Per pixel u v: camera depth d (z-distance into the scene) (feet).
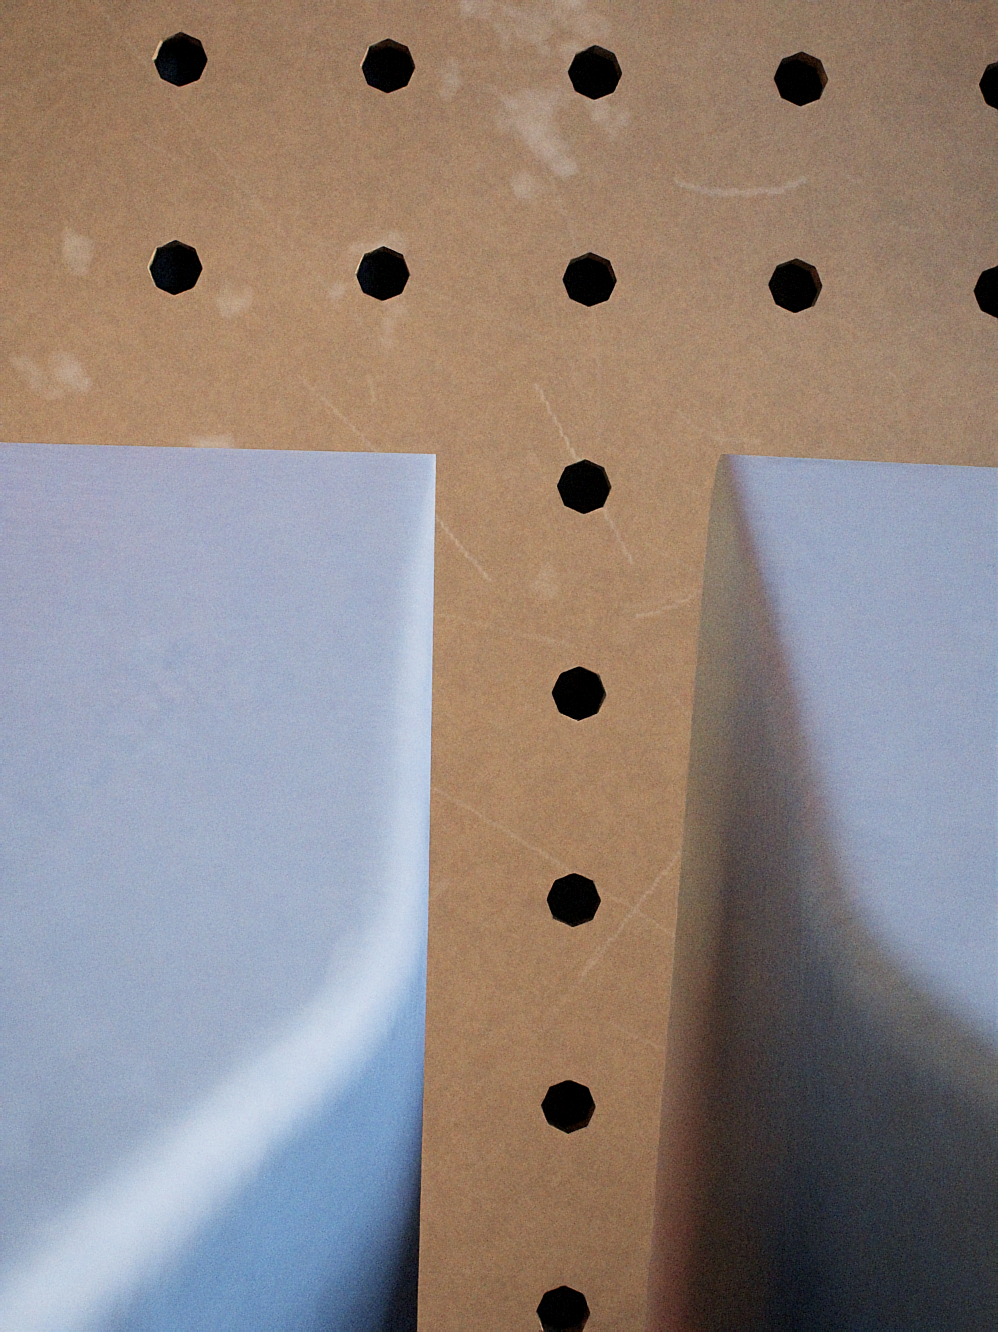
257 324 1.114
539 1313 1.193
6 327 1.111
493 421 1.117
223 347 1.114
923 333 1.122
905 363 1.122
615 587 1.119
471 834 1.118
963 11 1.122
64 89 1.111
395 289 1.188
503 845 1.119
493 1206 1.120
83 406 1.112
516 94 1.117
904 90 1.121
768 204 1.120
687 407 1.120
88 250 1.112
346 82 1.115
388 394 1.116
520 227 1.117
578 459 1.118
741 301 1.120
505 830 1.119
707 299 1.120
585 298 1.190
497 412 1.117
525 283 1.117
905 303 1.122
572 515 1.119
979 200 1.122
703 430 1.120
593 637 1.119
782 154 1.120
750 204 1.120
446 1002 1.119
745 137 1.119
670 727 1.120
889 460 1.122
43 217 1.111
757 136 1.120
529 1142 1.120
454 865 1.118
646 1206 1.122
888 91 1.121
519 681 1.118
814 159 1.120
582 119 1.117
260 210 1.114
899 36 1.121
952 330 1.123
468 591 1.118
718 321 1.120
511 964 1.119
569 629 1.119
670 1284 0.175
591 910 1.192
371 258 1.187
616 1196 1.121
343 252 1.115
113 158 1.112
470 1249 1.120
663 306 1.119
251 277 1.114
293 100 1.114
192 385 1.114
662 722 1.120
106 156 1.112
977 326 1.123
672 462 1.120
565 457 1.118
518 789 1.119
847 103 1.121
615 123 1.118
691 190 1.119
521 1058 1.120
